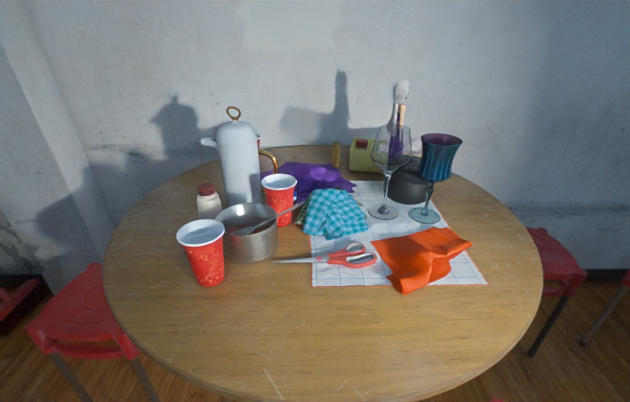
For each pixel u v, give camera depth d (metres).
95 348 0.903
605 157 1.321
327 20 1.040
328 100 1.176
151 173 1.320
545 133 1.261
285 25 1.046
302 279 0.603
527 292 0.577
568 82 1.159
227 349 0.475
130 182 1.340
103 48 1.071
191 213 0.806
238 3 1.011
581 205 1.446
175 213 0.805
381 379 0.436
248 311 0.537
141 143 1.250
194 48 1.076
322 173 0.945
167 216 0.793
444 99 1.183
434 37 1.073
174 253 0.668
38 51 1.052
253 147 0.753
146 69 1.108
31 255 1.350
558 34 1.075
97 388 1.193
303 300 0.558
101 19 1.027
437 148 0.666
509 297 0.567
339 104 1.185
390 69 1.124
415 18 1.042
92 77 1.119
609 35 1.080
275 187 0.759
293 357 0.464
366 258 0.656
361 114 1.206
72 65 1.097
